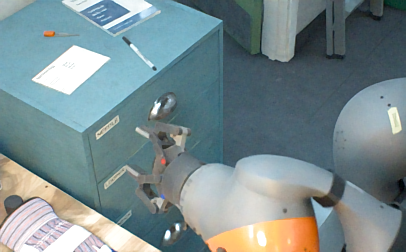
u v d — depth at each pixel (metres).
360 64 3.190
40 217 1.360
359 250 0.841
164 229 1.861
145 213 1.738
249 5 3.095
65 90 1.478
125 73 1.525
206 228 0.876
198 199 0.898
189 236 2.013
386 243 0.824
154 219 1.790
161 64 1.548
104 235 1.366
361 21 3.455
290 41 3.148
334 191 0.830
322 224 1.474
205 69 1.702
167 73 1.564
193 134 1.784
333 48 3.288
